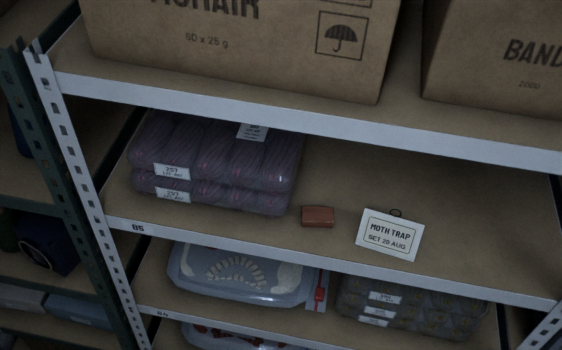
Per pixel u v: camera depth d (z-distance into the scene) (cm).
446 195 110.9
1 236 136.1
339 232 103.0
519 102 72.7
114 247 111.9
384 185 112.2
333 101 74.9
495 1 63.0
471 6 64.1
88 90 78.7
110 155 117.1
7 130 119.6
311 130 75.4
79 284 134.8
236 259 135.3
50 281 135.1
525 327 131.3
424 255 99.9
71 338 163.6
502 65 69.1
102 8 72.9
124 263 139.8
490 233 104.2
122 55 78.4
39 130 87.7
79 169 97.8
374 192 110.7
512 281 96.6
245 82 76.6
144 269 138.7
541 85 70.0
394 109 74.1
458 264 98.8
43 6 89.9
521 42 66.1
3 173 110.3
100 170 113.3
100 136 119.4
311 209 104.0
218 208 106.0
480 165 117.6
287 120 74.9
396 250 99.0
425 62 76.8
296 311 131.9
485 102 73.9
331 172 114.3
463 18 65.5
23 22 86.2
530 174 116.2
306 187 110.9
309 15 66.1
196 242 104.1
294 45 69.9
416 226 96.9
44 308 166.1
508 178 115.1
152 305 131.5
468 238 103.1
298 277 132.5
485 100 73.6
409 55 83.8
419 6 95.0
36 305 163.2
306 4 65.1
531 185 113.9
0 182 108.6
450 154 73.4
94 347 162.0
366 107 74.2
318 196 109.3
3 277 136.0
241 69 75.0
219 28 70.7
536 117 74.1
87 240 112.2
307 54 70.5
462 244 102.1
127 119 124.0
